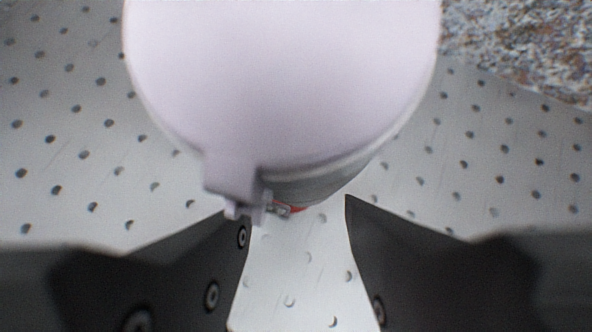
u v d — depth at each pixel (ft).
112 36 1.399
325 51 0.187
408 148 1.294
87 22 1.419
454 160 1.289
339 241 1.123
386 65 0.182
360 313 1.036
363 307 1.044
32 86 1.270
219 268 0.256
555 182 1.285
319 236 1.124
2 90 1.252
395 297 0.220
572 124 1.408
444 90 1.426
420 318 0.185
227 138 0.182
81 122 1.225
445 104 1.396
